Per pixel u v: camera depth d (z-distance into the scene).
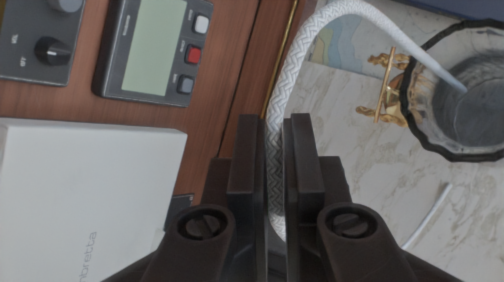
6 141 0.280
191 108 0.479
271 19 0.504
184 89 0.428
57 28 0.308
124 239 0.398
